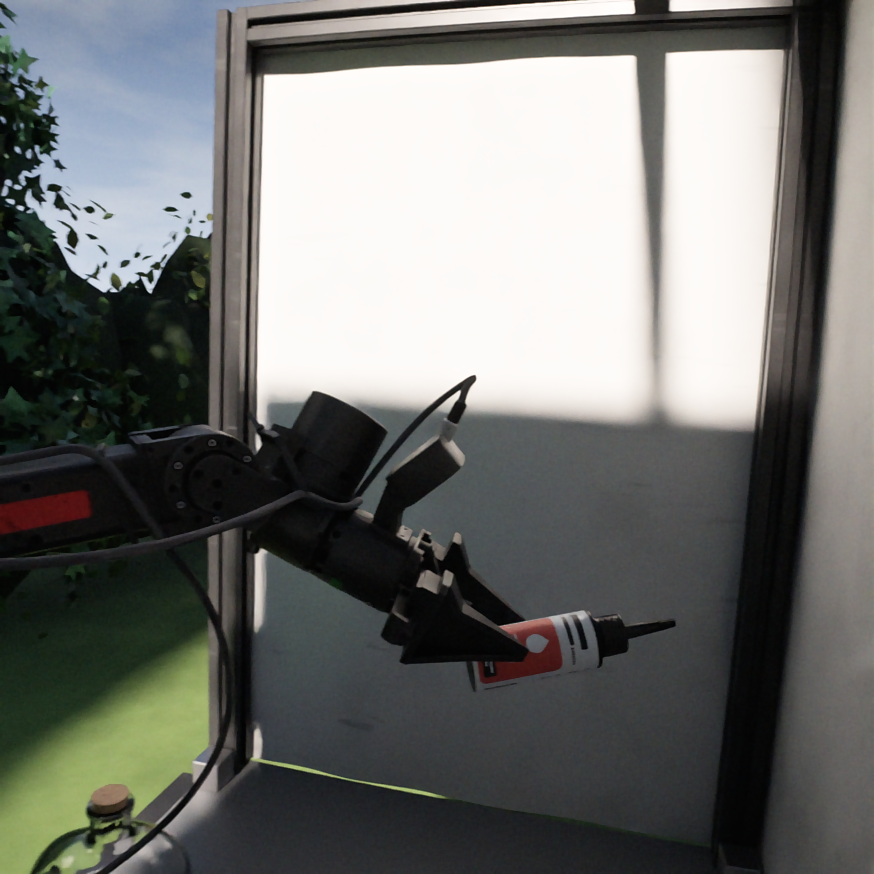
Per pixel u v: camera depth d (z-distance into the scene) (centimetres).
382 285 81.8
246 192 81.3
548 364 78.0
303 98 82.3
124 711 263.1
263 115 83.5
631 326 75.6
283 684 90.5
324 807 82.9
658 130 73.0
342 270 83.0
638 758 79.8
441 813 82.8
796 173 66.2
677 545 76.5
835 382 60.8
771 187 70.8
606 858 76.0
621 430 77.0
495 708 83.2
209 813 80.6
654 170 73.4
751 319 72.5
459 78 77.6
